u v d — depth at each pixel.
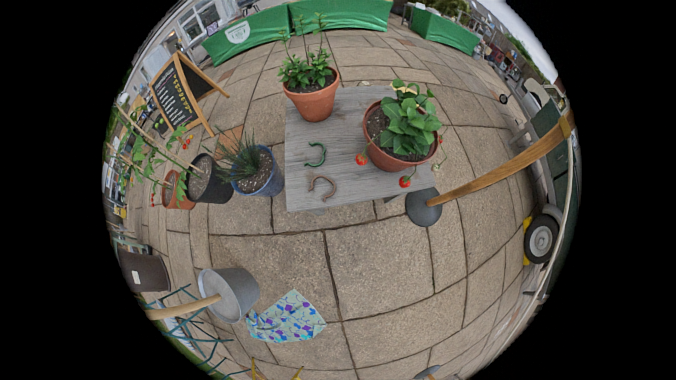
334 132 0.473
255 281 0.647
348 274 0.692
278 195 0.844
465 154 0.931
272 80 1.247
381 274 0.686
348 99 0.527
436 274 0.659
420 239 0.744
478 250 0.676
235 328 0.478
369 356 0.446
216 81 1.429
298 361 0.410
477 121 1.072
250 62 1.501
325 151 0.448
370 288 0.659
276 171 0.672
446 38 1.727
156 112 1.707
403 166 0.338
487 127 1.060
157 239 0.635
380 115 0.360
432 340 0.443
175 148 1.030
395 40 1.684
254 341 0.453
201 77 0.726
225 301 0.398
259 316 0.560
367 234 0.767
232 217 0.792
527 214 0.694
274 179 0.666
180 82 0.493
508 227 0.694
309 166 0.434
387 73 1.250
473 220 0.757
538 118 0.389
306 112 0.429
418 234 0.755
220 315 0.353
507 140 1.004
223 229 0.761
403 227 0.773
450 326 0.471
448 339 0.408
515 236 0.648
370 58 1.366
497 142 0.994
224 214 0.797
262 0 1.608
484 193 0.818
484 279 0.577
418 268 0.684
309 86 0.381
